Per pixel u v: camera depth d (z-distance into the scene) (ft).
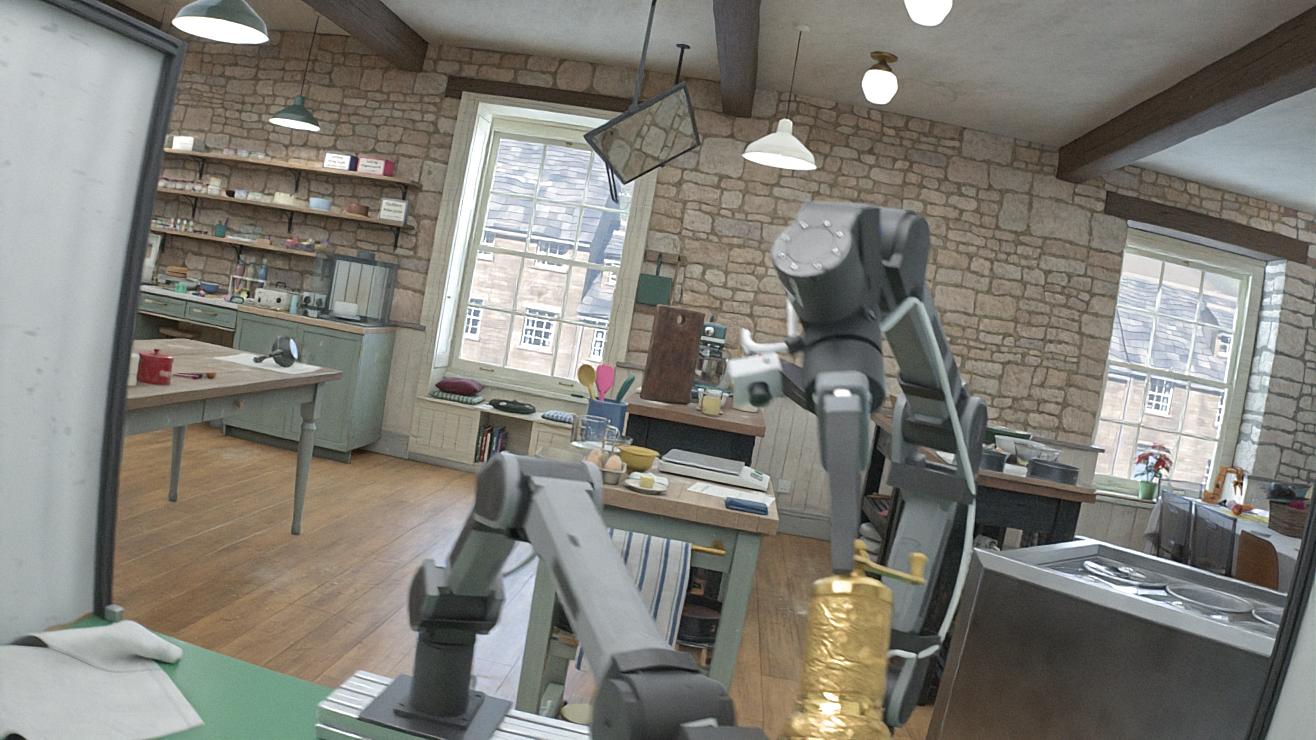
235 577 11.997
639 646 1.933
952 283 21.279
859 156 21.363
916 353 2.820
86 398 3.513
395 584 13.233
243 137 22.614
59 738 2.629
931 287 21.328
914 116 21.208
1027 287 21.124
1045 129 19.642
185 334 20.953
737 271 21.679
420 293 22.339
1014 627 6.077
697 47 19.030
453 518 17.638
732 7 13.787
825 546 20.864
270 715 3.264
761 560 18.649
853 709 1.782
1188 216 20.684
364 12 18.233
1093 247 20.955
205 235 21.890
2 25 2.615
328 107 22.370
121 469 15.822
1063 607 5.831
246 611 10.934
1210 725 4.957
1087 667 5.641
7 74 2.696
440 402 22.012
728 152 21.598
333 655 10.285
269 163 21.679
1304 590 3.160
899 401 3.173
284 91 22.454
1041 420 21.183
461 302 23.314
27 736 2.495
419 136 22.195
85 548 3.638
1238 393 21.723
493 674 10.753
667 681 1.839
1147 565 6.984
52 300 3.202
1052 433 21.198
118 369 3.617
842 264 2.171
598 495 2.594
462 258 22.978
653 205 21.788
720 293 21.717
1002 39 14.683
